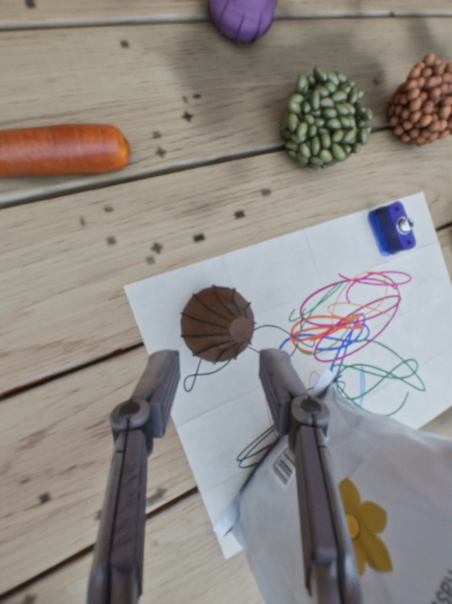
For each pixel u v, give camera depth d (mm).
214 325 129
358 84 232
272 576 128
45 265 156
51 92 161
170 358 106
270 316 195
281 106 208
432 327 241
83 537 154
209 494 176
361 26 237
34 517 148
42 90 160
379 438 125
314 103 172
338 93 176
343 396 210
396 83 245
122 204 170
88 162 146
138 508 52
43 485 150
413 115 207
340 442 144
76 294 160
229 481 180
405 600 84
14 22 158
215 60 194
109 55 172
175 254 178
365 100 233
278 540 134
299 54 215
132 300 168
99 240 165
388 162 237
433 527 91
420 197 245
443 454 106
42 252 156
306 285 205
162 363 101
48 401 153
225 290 156
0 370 147
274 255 199
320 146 183
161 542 166
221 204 189
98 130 142
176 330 175
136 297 169
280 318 197
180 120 184
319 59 221
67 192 167
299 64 215
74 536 153
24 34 159
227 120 194
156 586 164
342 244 217
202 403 178
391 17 254
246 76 200
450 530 87
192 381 176
